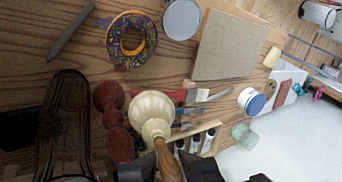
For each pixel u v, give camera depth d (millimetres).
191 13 229
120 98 170
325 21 1932
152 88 248
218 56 374
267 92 1009
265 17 1531
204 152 482
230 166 573
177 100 324
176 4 195
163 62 254
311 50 3162
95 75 115
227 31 362
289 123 1202
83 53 84
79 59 79
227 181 496
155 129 142
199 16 247
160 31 222
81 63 84
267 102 1086
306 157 887
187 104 324
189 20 233
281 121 1173
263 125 1006
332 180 773
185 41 285
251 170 612
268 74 685
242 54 454
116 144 99
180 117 332
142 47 185
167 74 274
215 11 302
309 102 1924
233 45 404
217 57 372
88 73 100
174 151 338
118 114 136
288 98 1430
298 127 1206
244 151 702
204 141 460
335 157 1015
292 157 832
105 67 133
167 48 251
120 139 108
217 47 358
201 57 327
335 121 1698
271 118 1145
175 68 288
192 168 92
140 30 166
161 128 151
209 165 98
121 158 96
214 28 323
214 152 522
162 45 238
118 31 127
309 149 983
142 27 166
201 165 94
